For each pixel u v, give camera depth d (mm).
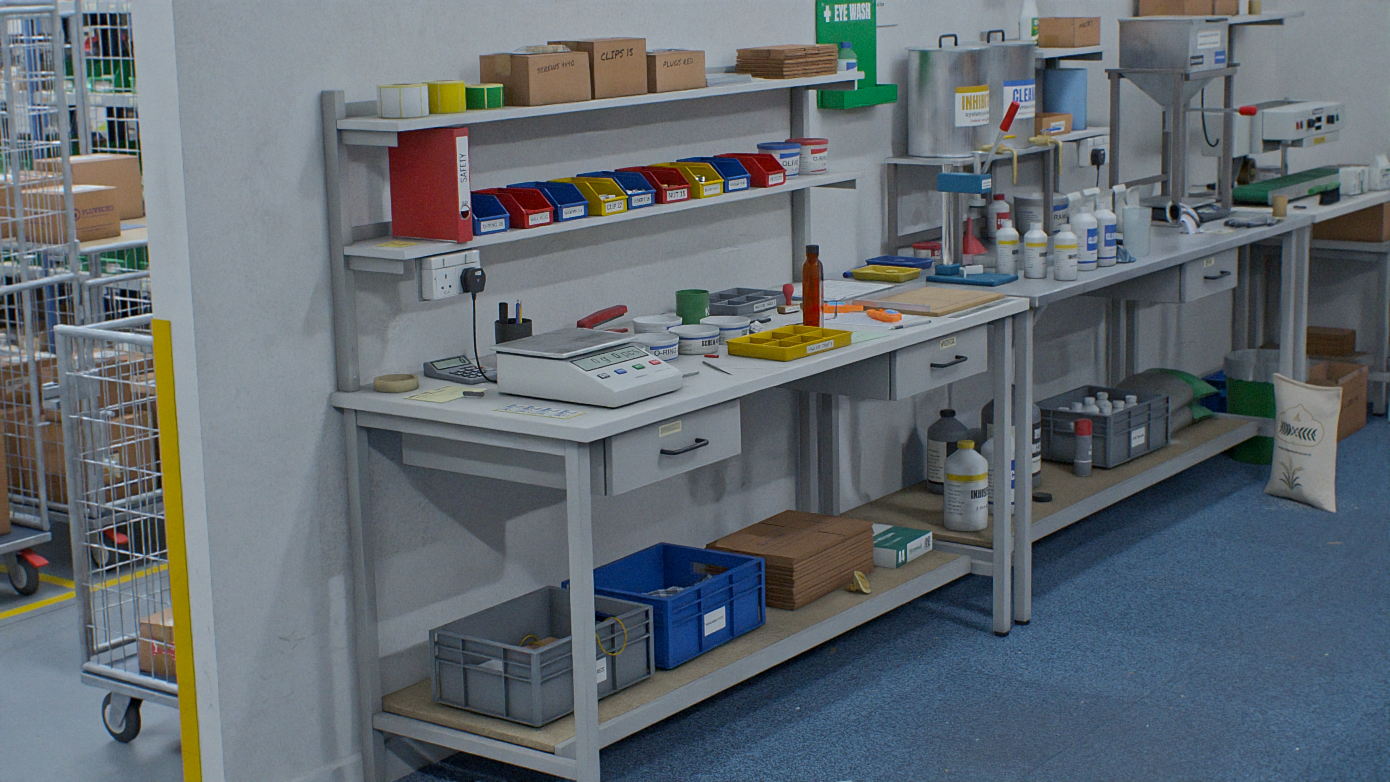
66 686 5608
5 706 5468
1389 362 8520
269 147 4461
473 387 4675
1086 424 6652
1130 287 6632
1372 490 7275
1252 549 6610
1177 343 8154
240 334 4446
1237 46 8338
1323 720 5162
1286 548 6612
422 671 4982
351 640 4788
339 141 4554
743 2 5735
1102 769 4889
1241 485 7380
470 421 4432
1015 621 5937
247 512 4508
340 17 4585
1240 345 8535
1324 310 8703
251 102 4411
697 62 5266
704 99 5638
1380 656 5608
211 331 4384
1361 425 8170
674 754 5039
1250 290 8595
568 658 4681
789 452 6115
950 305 5511
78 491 5094
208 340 4380
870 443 6459
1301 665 5553
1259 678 5463
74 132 10511
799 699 5387
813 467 6119
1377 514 6974
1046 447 6877
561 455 4335
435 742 4681
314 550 4672
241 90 4387
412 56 4768
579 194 4983
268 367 4516
